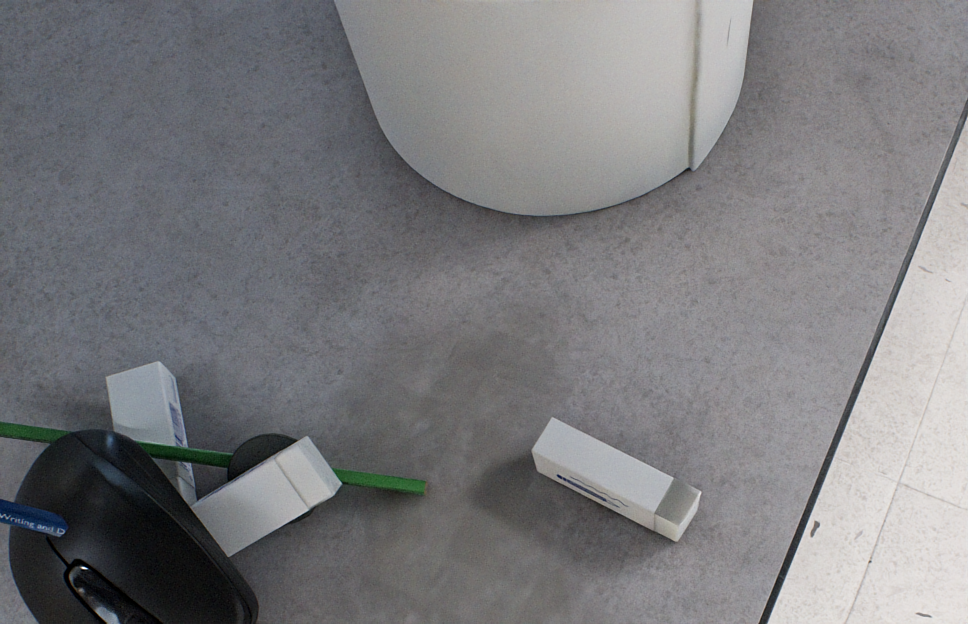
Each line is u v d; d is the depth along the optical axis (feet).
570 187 1.187
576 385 1.164
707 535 1.100
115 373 1.189
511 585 1.085
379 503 1.124
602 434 1.143
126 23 1.370
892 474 1.811
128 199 1.272
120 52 1.353
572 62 0.997
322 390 1.173
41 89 1.337
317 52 1.340
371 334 1.195
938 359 1.884
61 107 1.325
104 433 1.027
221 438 1.157
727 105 1.234
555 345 1.182
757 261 1.211
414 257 1.228
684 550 1.095
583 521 1.110
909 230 1.219
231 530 1.051
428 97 1.081
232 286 1.223
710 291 1.199
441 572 1.092
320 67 1.331
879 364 1.884
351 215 1.252
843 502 1.797
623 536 1.102
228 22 1.364
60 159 1.297
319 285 1.220
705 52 1.069
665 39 1.018
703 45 1.056
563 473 1.079
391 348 1.188
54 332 1.211
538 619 1.075
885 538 1.772
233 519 1.047
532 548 1.101
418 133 1.164
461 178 1.204
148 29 1.365
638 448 1.136
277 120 1.305
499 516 1.111
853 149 1.261
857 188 1.241
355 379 1.176
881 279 1.198
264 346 1.194
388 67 1.078
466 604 1.080
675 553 1.094
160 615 0.970
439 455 1.141
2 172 1.293
